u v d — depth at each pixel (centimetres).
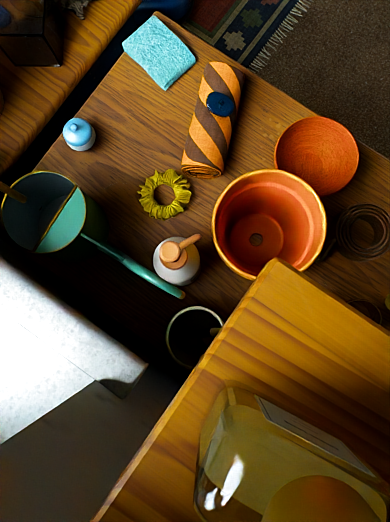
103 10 66.8
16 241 51.7
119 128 65.5
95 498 23.6
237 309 16.5
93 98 66.1
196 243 63.2
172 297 62.3
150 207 61.9
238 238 62.0
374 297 61.8
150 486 15.6
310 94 144.3
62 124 72.6
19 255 75.8
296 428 12.1
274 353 16.1
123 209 64.0
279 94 65.7
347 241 59.2
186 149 60.9
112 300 62.4
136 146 65.1
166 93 66.0
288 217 58.7
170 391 56.2
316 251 49.9
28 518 19.0
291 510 8.2
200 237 45.8
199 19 147.7
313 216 53.0
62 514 20.7
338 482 9.0
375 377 16.0
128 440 33.5
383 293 61.8
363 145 64.5
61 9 66.9
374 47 146.0
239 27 147.1
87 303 75.2
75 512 21.4
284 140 61.1
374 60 145.4
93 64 69.8
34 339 41.9
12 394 41.3
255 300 16.4
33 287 42.9
